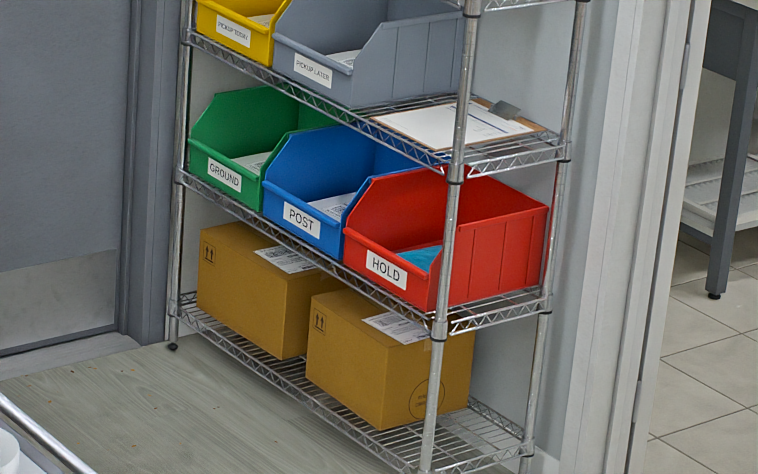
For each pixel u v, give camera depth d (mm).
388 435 5148
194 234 5478
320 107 5338
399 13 5018
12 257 5259
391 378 4824
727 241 6002
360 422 4895
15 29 5030
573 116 4595
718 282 6043
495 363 5019
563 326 4802
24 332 5362
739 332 5882
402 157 5107
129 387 5268
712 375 5607
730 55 5908
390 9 5043
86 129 5261
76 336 5470
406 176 4836
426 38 4754
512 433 4967
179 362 5420
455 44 4813
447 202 4468
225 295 5290
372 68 4687
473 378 5096
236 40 4998
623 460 4905
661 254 4727
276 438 5086
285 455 5012
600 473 4869
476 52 4875
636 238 4646
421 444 5119
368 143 5165
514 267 4724
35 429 2062
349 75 4670
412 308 4620
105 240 5419
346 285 5213
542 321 4771
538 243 4745
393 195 4832
